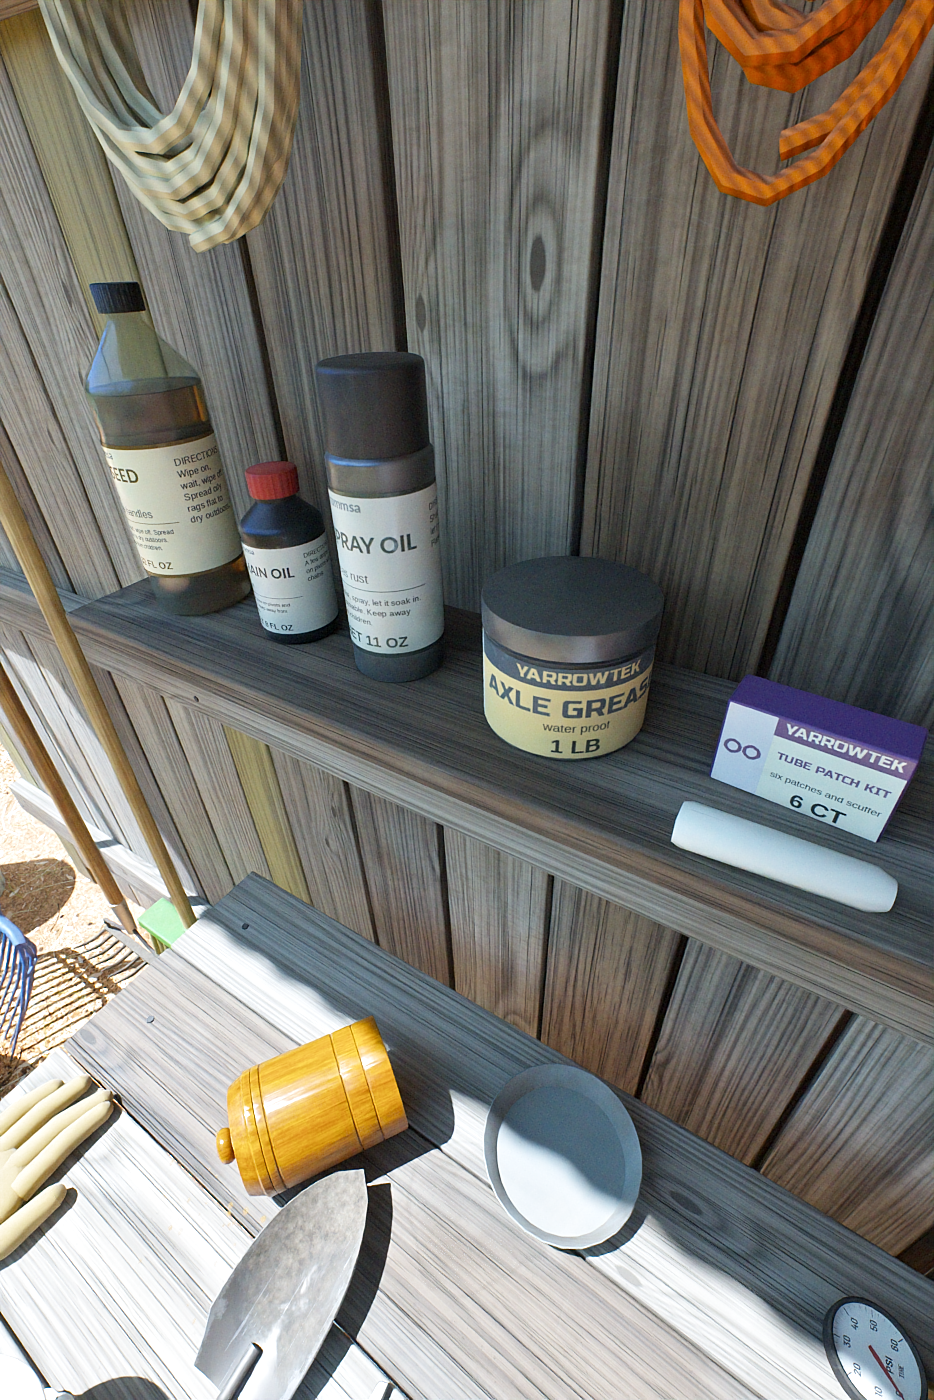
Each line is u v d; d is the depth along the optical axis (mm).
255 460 577
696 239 319
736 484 367
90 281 573
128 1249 534
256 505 447
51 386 693
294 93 312
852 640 376
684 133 301
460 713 412
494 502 463
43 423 741
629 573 375
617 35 307
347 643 491
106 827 1510
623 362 366
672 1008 659
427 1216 542
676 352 349
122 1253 532
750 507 369
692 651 438
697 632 428
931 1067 511
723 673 433
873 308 423
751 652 415
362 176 393
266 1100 530
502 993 846
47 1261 531
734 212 306
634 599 348
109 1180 574
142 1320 499
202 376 559
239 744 888
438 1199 551
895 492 328
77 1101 628
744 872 301
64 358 654
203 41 289
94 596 903
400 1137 591
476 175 358
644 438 382
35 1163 568
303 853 961
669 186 314
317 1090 536
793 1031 577
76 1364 483
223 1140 539
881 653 371
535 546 463
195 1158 584
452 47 334
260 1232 504
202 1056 658
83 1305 508
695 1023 651
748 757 332
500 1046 655
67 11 328
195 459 475
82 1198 564
